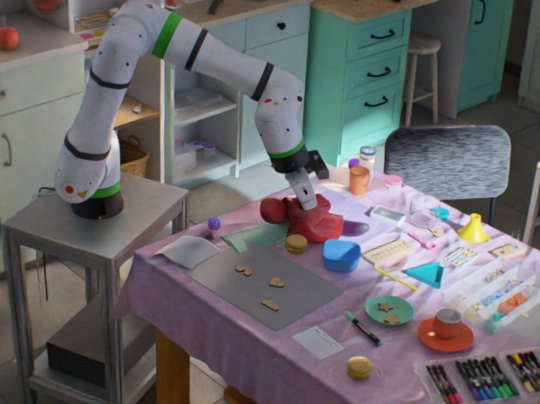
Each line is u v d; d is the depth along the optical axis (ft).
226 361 7.997
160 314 8.581
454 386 7.116
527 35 17.370
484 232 9.031
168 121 13.789
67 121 11.950
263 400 7.774
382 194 9.673
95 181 8.716
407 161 10.413
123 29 8.053
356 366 7.175
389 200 9.575
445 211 9.374
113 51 8.030
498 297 8.170
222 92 14.750
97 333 10.252
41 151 11.849
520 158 16.171
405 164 10.419
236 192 14.729
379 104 15.342
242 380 7.899
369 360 7.255
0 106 11.195
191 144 15.265
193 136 15.482
